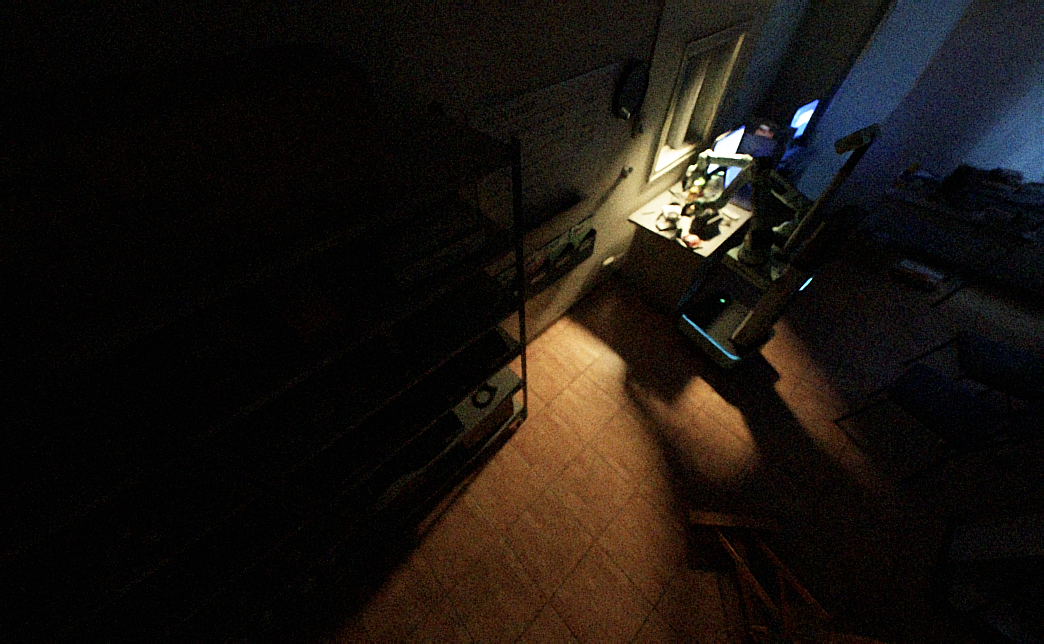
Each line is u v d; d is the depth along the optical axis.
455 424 1.903
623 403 2.506
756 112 3.501
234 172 0.600
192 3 0.726
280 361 0.917
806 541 1.937
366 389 1.210
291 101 0.592
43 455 0.721
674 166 2.870
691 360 2.721
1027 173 2.619
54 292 0.549
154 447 0.744
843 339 2.802
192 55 0.765
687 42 2.006
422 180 0.877
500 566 1.909
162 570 1.206
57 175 0.481
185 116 0.524
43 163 0.467
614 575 1.867
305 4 0.842
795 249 2.136
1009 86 2.522
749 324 2.322
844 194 3.546
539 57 1.382
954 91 2.711
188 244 0.620
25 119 0.518
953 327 2.843
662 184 2.909
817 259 1.833
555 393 2.575
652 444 2.311
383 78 1.046
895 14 2.750
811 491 2.098
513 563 1.916
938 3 2.581
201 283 0.654
